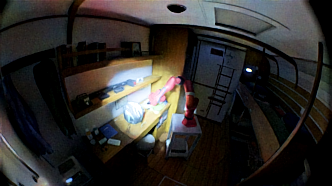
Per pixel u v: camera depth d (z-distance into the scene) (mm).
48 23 326
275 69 1038
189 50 1525
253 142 1151
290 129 350
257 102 917
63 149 658
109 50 788
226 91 2065
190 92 1155
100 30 773
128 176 1144
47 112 509
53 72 460
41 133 441
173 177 1194
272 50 615
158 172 1276
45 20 290
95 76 909
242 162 897
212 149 1678
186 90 1183
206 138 1967
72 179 482
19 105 211
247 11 318
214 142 1845
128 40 1131
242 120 1652
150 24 1320
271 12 176
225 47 1775
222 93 2139
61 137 646
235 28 743
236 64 1759
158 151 1656
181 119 1426
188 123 1279
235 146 1200
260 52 1075
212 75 2150
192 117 1268
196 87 2460
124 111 1183
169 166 1381
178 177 1192
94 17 650
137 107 1196
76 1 321
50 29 366
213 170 1242
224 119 2166
